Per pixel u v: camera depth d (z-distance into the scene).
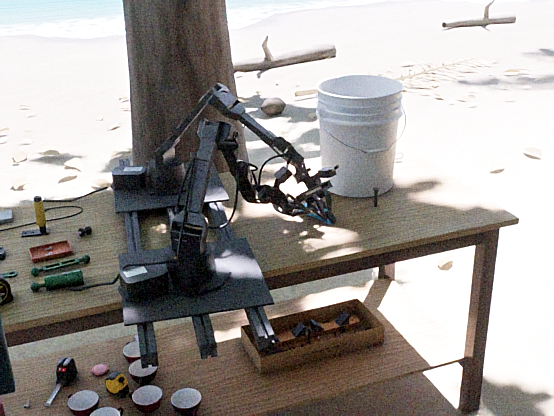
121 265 2.059
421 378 2.906
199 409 2.437
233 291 1.917
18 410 2.453
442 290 3.507
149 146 3.335
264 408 2.435
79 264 2.166
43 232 2.353
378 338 2.740
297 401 2.463
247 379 2.576
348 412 2.734
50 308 1.949
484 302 2.523
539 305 3.369
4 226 2.414
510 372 2.928
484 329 2.575
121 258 2.096
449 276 3.626
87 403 2.460
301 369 2.620
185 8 3.061
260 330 1.762
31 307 1.956
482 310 2.535
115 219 2.444
